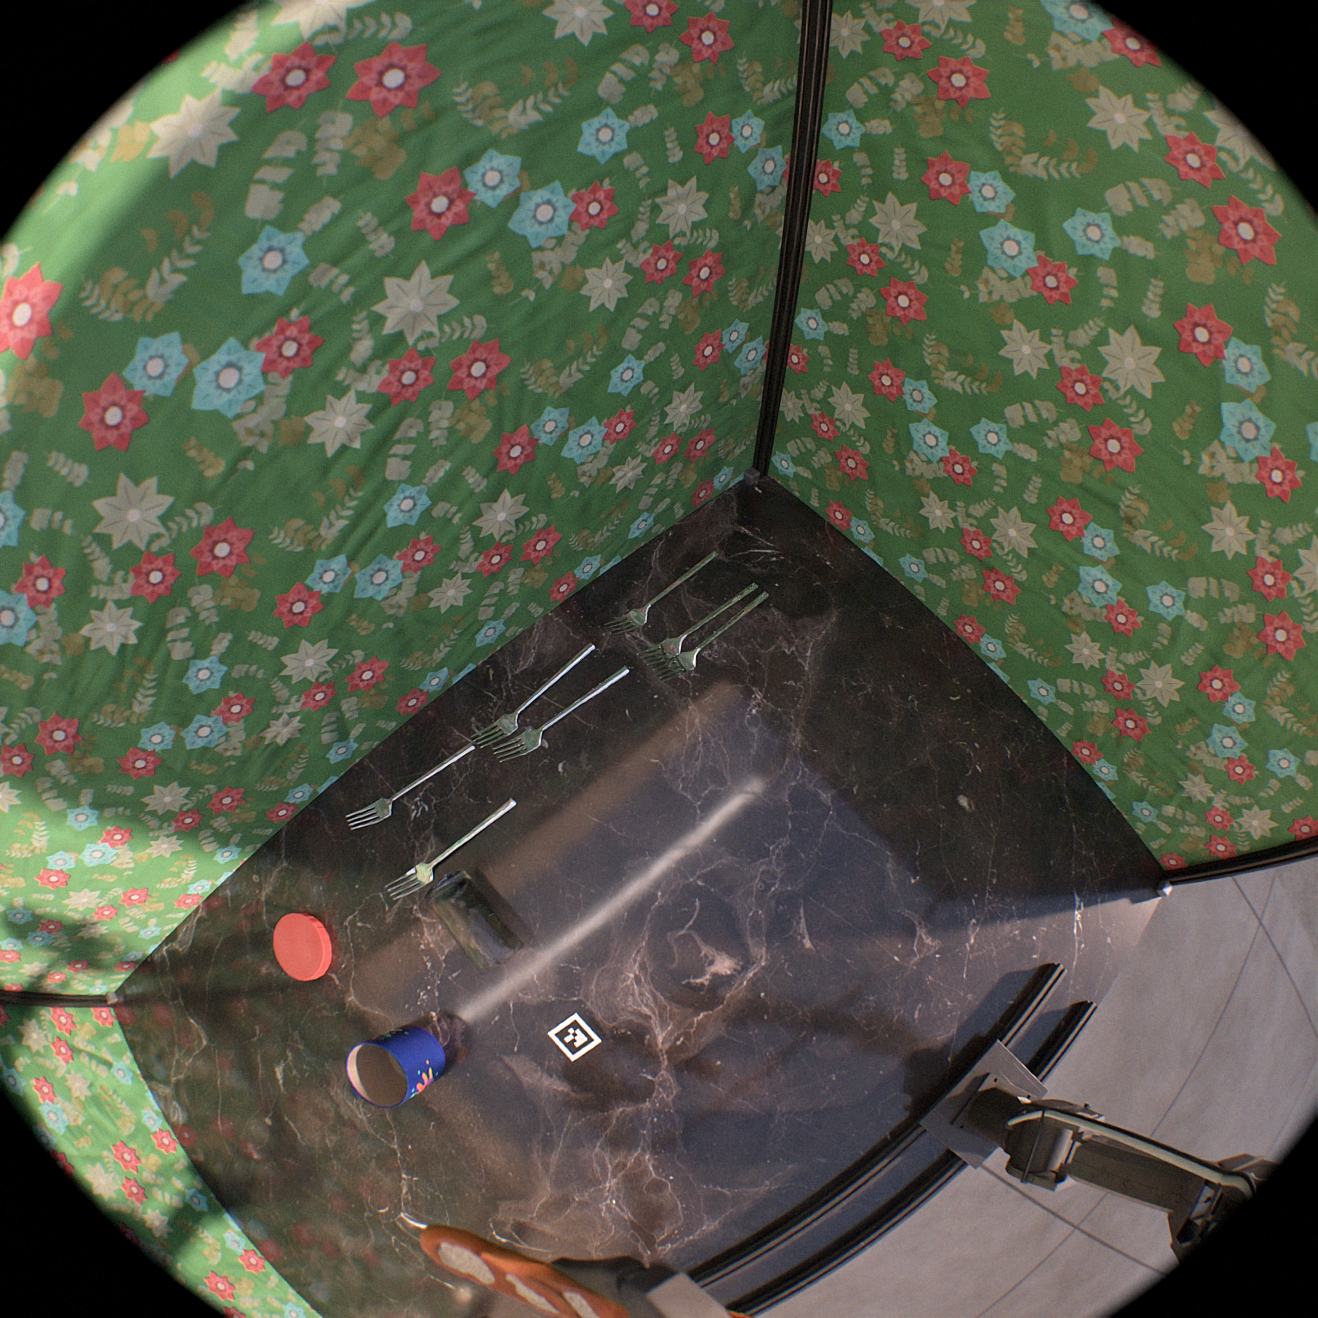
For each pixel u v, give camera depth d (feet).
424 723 2.130
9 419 0.340
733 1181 1.331
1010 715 2.080
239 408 0.804
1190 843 1.495
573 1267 0.496
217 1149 1.149
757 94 0.881
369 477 1.214
